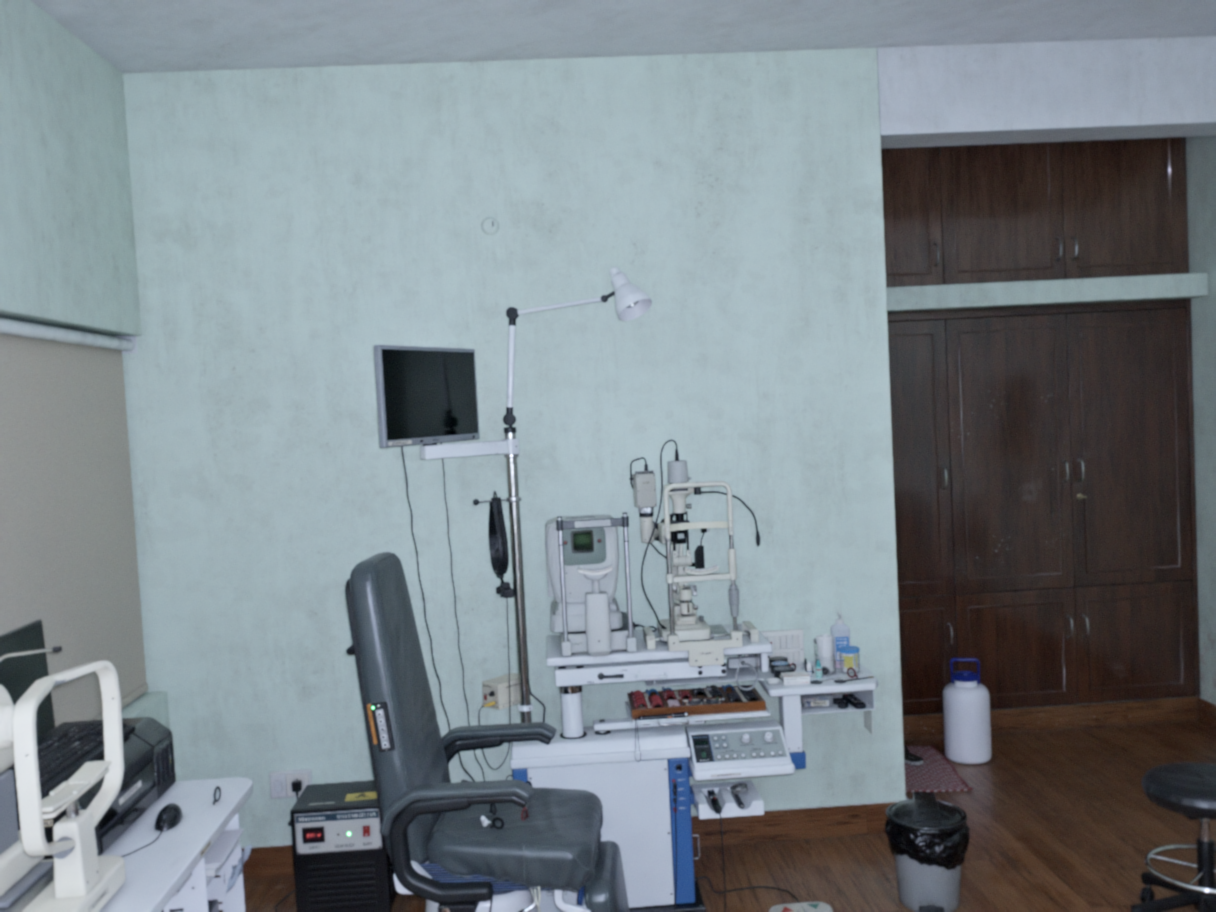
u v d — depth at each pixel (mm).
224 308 4043
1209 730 5299
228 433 4065
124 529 3944
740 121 4115
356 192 4049
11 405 3164
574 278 4109
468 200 4073
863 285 4170
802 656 4199
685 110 4102
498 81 4059
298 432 4079
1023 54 4163
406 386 3369
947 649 5366
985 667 5381
